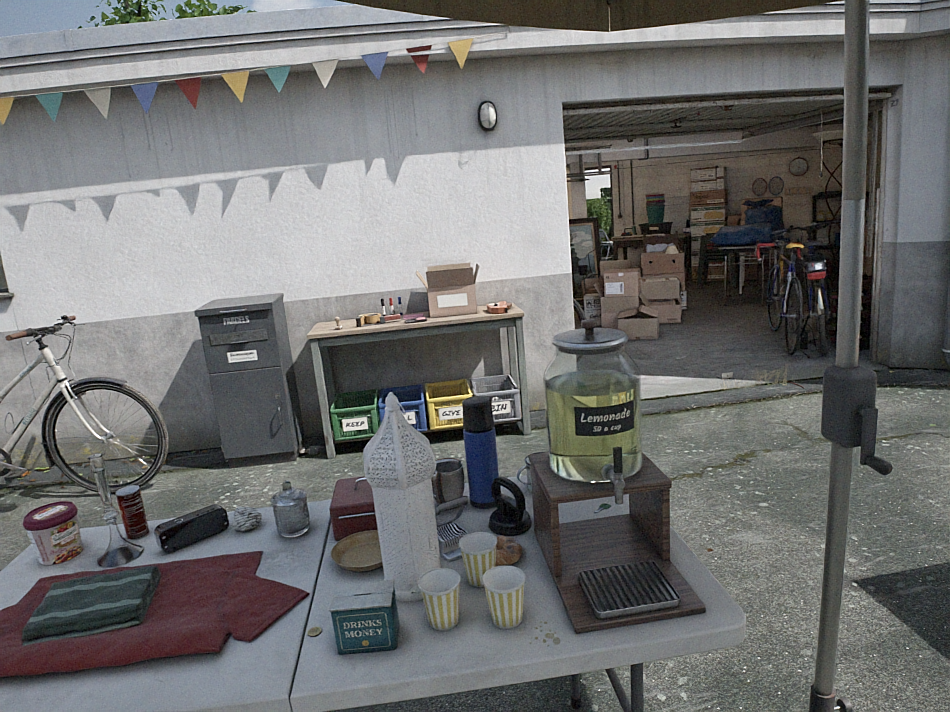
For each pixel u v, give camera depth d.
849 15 0.997
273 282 4.050
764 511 2.774
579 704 1.773
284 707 0.939
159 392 4.120
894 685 1.726
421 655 1.003
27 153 3.712
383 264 4.103
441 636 1.046
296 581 1.246
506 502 1.374
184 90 3.559
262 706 0.935
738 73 4.085
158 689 0.966
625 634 1.009
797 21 3.848
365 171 3.964
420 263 4.129
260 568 1.305
